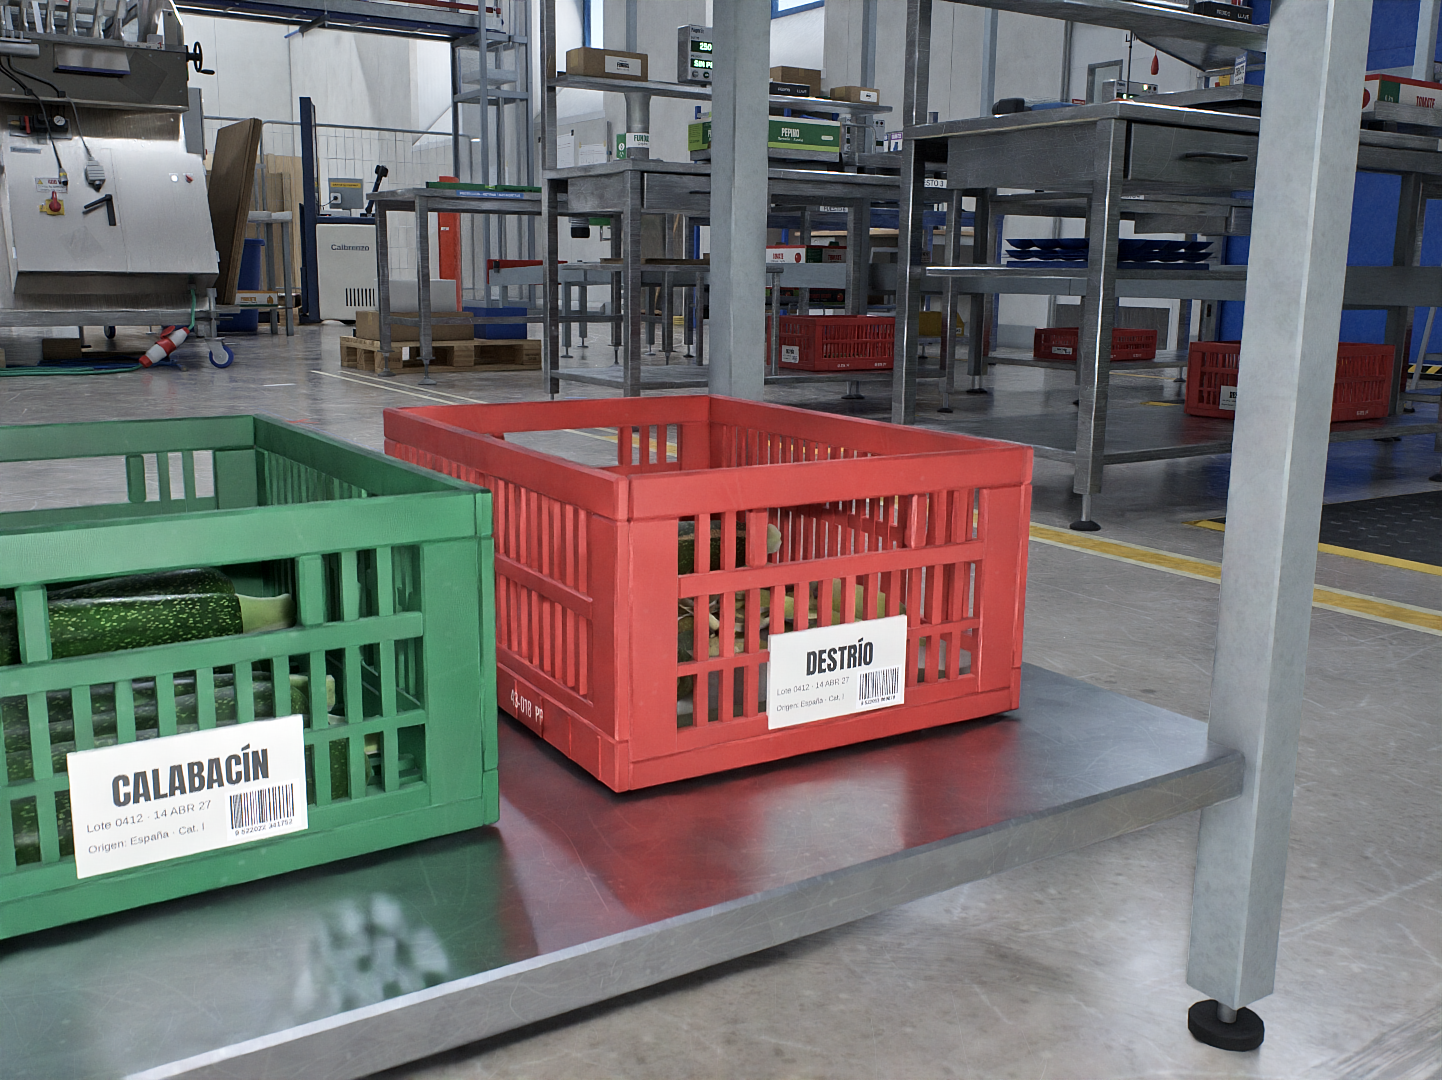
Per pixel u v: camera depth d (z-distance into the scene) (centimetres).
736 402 114.7
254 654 61.2
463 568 66.4
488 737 68.7
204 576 87.1
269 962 56.5
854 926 102.1
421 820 67.4
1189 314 624.5
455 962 56.7
